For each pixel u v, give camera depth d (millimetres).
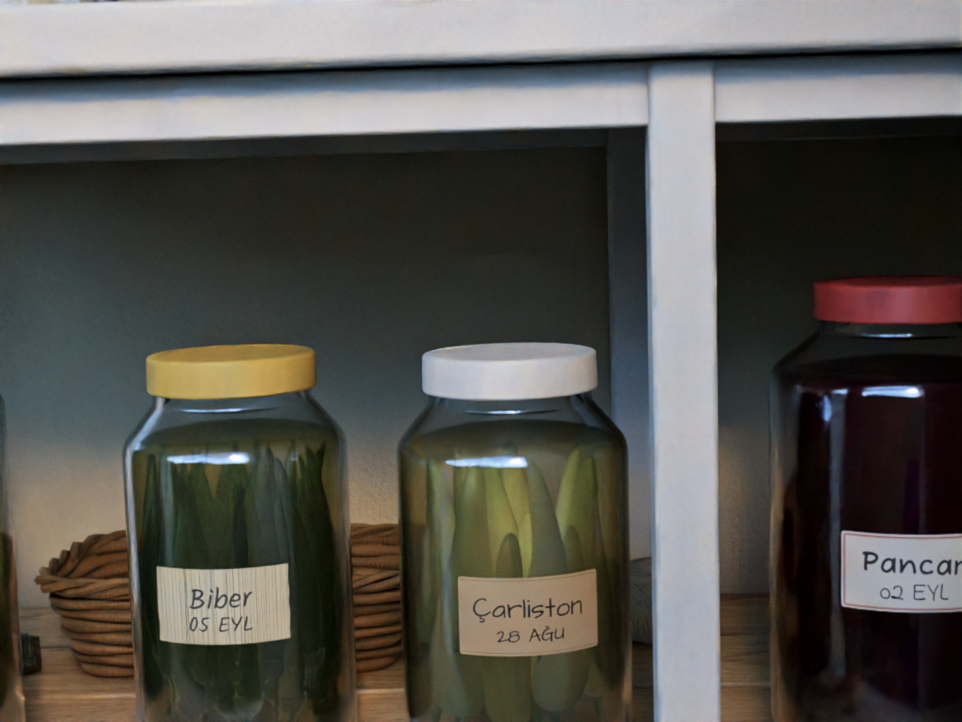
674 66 697
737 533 1159
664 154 702
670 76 698
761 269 1135
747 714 897
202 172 1139
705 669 731
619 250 1083
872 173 1124
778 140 1077
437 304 1146
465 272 1142
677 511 722
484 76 706
